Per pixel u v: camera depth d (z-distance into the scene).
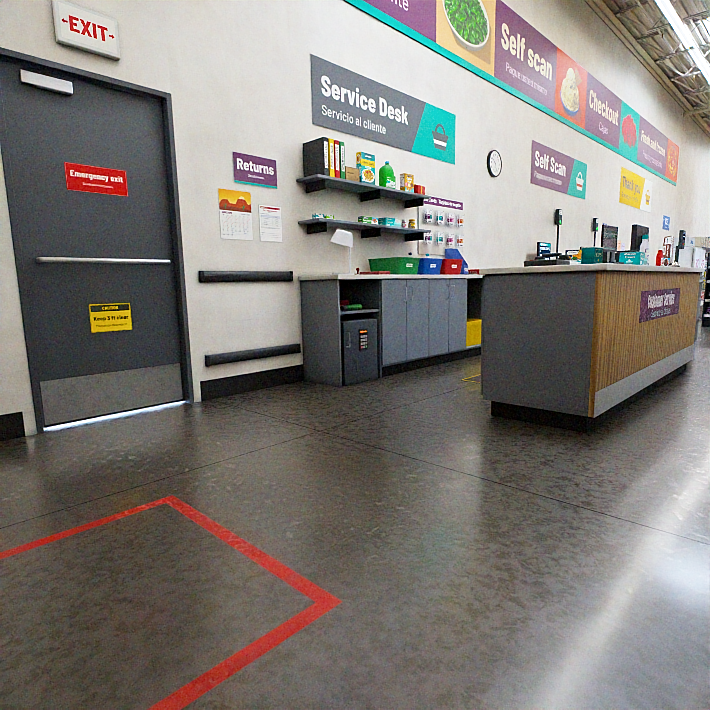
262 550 1.559
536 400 2.835
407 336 4.548
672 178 12.791
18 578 1.434
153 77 3.167
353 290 4.450
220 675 1.059
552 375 2.750
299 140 4.051
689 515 1.730
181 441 2.685
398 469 2.215
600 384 2.654
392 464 2.278
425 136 5.231
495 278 2.918
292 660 1.098
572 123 7.917
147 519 1.785
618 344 2.818
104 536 1.668
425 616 1.234
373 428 2.853
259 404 3.492
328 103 4.227
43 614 1.272
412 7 4.879
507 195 6.639
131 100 3.136
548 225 7.661
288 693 1.010
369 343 4.207
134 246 3.235
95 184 3.031
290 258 4.100
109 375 3.198
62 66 2.793
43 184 2.835
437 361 5.029
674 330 3.820
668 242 4.300
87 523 1.762
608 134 9.132
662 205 12.383
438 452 2.426
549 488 1.979
